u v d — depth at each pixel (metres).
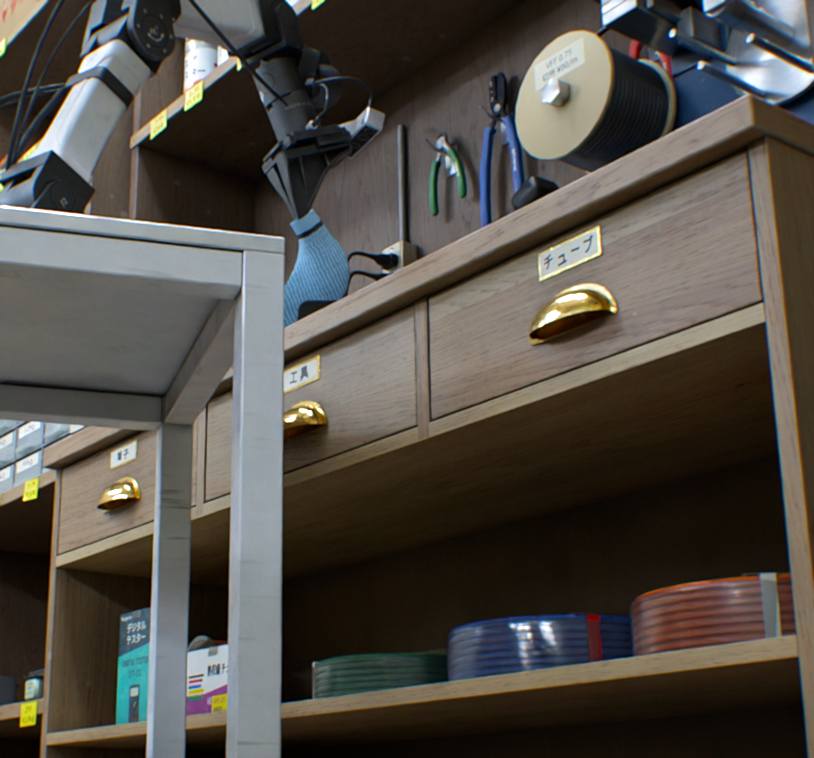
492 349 1.298
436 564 1.828
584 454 1.410
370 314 1.447
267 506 1.135
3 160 2.754
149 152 2.280
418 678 1.459
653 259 1.150
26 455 2.331
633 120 1.381
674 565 1.501
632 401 1.238
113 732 1.776
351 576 1.977
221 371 1.402
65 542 1.993
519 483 1.527
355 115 2.175
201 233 1.188
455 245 1.337
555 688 1.174
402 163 2.033
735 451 1.400
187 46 2.283
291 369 1.576
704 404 1.247
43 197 1.368
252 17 1.686
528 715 1.442
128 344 1.426
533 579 1.675
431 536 1.797
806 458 1.002
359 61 2.025
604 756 1.535
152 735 1.478
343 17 1.915
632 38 1.401
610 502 1.594
